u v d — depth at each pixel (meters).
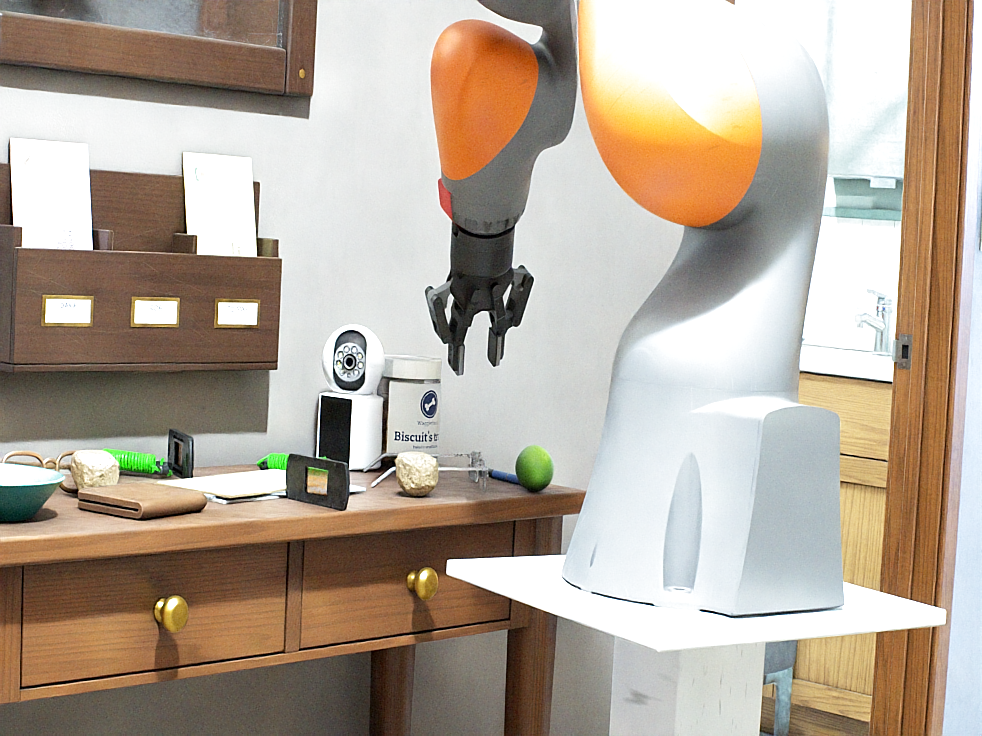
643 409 1.672
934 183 3.802
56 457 2.251
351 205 2.574
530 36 2.812
